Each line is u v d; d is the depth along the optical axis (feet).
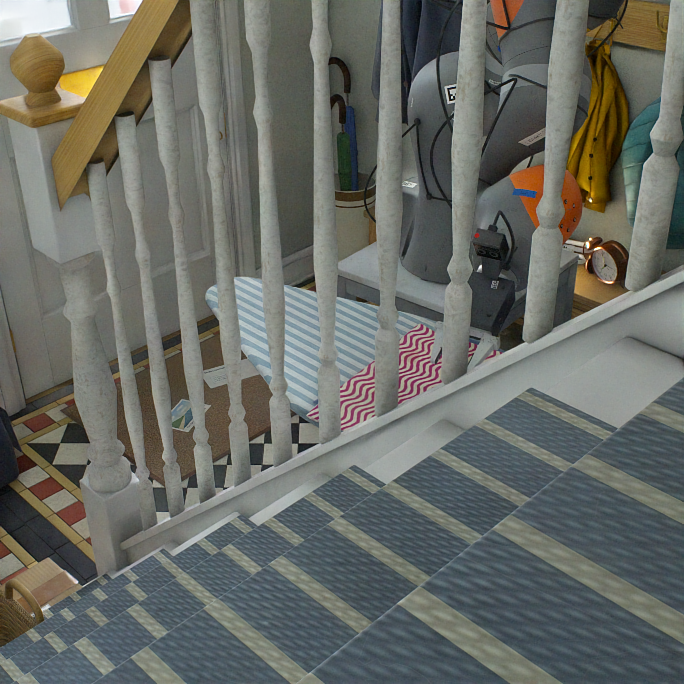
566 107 3.043
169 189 4.886
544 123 4.747
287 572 2.233
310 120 11.640
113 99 4.796
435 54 9.775
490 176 4.950
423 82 6.106
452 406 3.915
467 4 3.152
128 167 5.072
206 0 4.138
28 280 9.686
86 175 5.498
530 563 1.271
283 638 2.067
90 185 5.415
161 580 4.143
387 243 3.866
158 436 9.658
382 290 4.001
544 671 1.122
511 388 3.637
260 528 3.386
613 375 2.950
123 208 10.182
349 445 4.543
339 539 2.324
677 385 1.619
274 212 4.382
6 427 8.951
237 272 11.699
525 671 1.123
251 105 10.904
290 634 2.076
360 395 5.177
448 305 3.730
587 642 1.158
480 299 4.475
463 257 3.627
